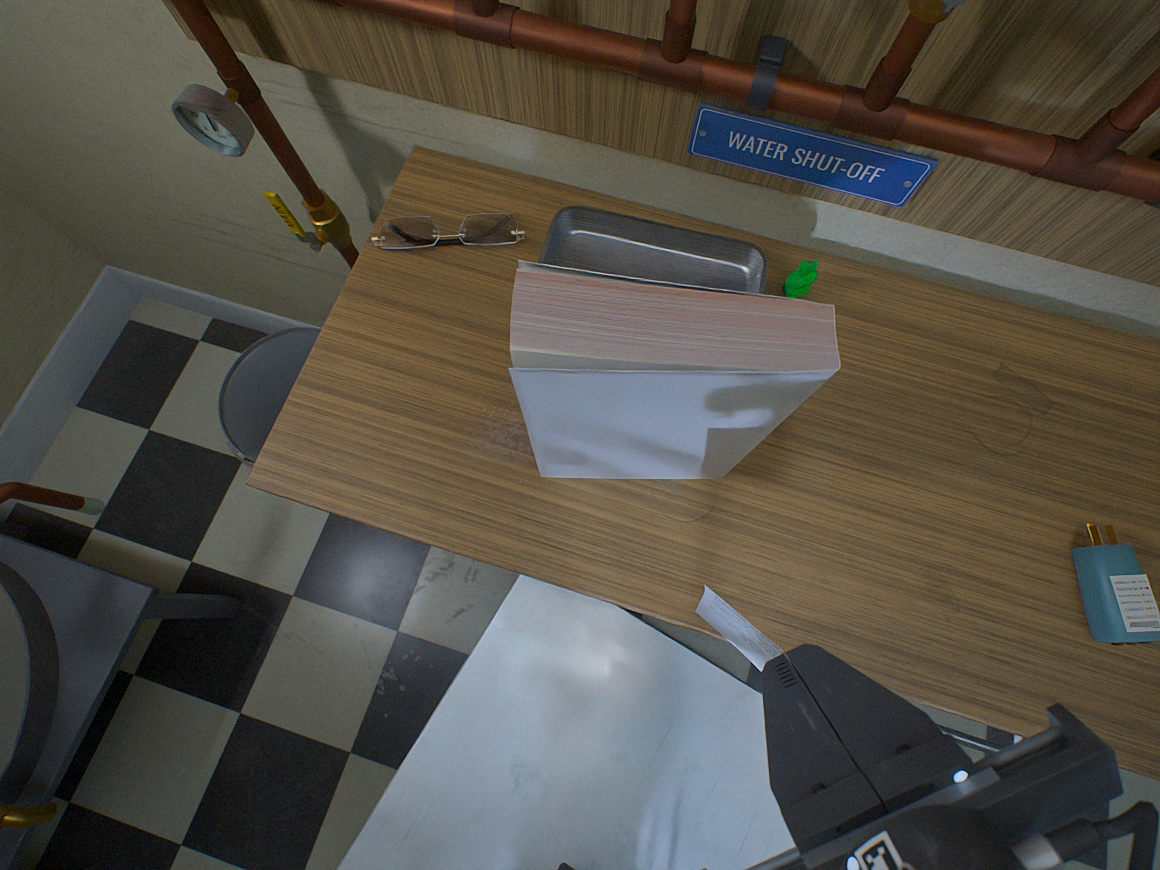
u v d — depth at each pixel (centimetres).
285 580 123.5
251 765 113.1
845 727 24.2
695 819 47.9
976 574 46.7
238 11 49.9
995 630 45.4
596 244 55.3
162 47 59.7
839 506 48.3
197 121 52.4
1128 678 44.5
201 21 47.1
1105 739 43.2
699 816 48.0
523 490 48.5
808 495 48.5
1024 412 50.8
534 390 29.7
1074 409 50.9
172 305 142.7
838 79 39.6
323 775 112.7
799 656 28.2
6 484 73.9
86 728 88.2
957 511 48.2
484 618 121.5
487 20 38.8
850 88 36.8
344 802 111.4
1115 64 33.8
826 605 45.9
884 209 48.8
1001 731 115.8
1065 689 44.2
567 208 53.8
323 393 50.9
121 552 125.0
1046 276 52.6
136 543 125.6
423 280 54.3
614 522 47.7
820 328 27.6
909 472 49.2
